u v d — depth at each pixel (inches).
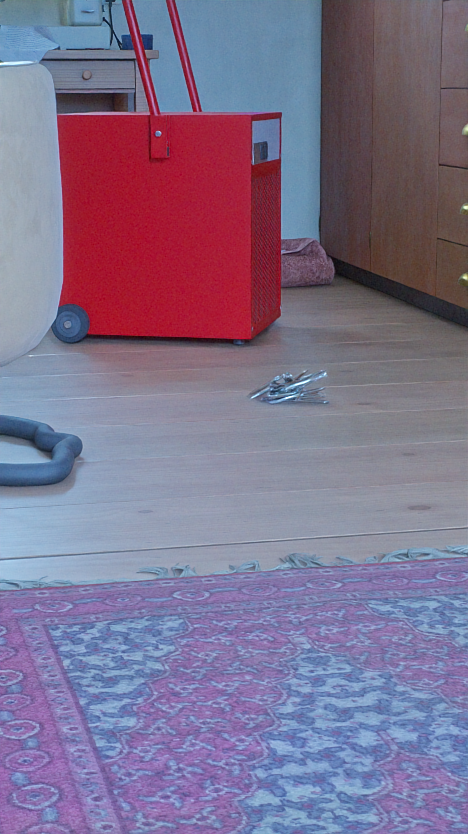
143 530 89.93
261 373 138.62
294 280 196.21
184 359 145.89
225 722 61.89
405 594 77.68
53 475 99.60
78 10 185.75
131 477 102.09
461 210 154.75
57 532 89.59
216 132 148.69
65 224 153.85
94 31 185.03
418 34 167.67
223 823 53.67
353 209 194.56
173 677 66.83
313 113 207.47
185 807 54.86
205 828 53.31
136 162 150.99
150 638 71.68
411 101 170.99
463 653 69.48
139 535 88.93
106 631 72.61
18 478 99.16
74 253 154.27
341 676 66.90
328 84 202.83
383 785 56.54
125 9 147.03
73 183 152.79
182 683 66.12
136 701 64.05
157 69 201.77
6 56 175.98
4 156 66.81
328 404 125.12
